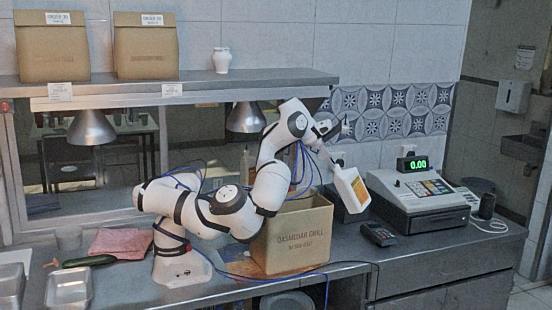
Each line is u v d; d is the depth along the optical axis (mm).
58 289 1624
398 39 2322
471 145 4718
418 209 2084
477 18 4505
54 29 1555
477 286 2159
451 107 2583
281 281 1710
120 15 1648
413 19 2319
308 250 1784
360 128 2397
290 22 2081
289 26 2085
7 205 1872
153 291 1628
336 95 2284
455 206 2156
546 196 3209
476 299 2186
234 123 1887
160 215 1668
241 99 1756
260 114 1913
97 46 1812
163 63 1696
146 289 1639
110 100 1580
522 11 4051
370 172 2322
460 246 2019
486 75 4468
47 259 1810
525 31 4042
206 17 1936
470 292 2153
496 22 4309
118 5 1797
